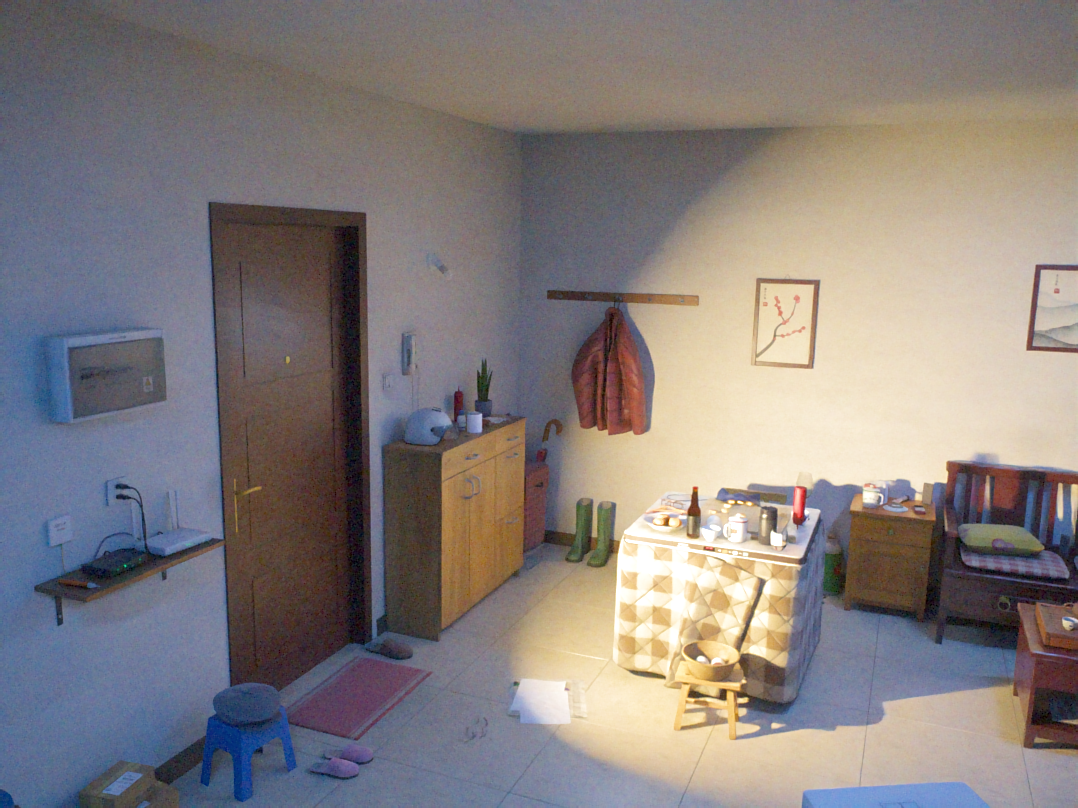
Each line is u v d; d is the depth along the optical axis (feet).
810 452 17.967
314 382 13.658
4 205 8.579
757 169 17.505
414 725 12.671
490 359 18.743
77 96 9.205
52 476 9.319
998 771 11.819
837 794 6.471
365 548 14.884
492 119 16.866
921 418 17.080
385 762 11.759
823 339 17.533
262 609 12.994
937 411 16.953
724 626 13.275
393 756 11.900
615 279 18.941
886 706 13.448
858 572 16.729
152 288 10.321
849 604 16.940
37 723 9.409
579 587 17.882
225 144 11.189
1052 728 12.222
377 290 14.611
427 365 16.329
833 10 8.704
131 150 9.884
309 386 13.553
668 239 18.381
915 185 16.494
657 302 18.621
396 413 15.483
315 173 12.877
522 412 20.252
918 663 14.870
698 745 12.300
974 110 14.698
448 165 16.406
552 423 19.412
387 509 15.290
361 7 8.928
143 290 10.204
